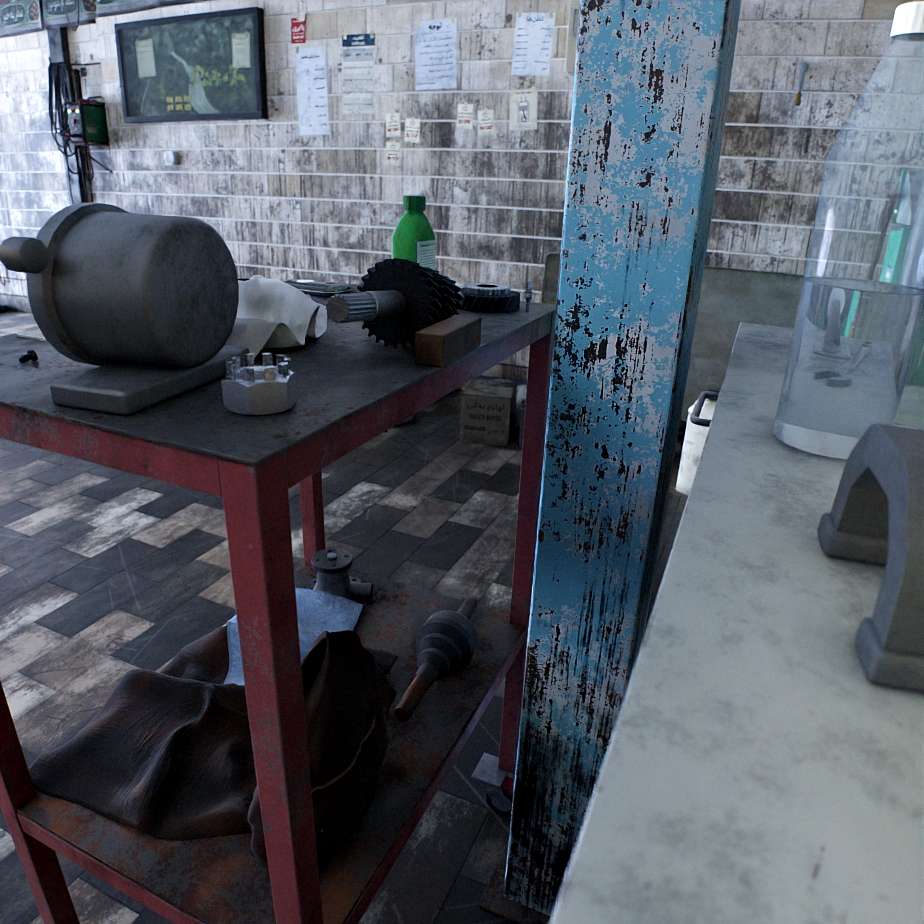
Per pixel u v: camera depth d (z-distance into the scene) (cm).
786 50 284.9
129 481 259.2
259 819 66.1
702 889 19.0
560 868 103.4
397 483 266.4
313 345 67.1
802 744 24.3
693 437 256.9
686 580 34.6
